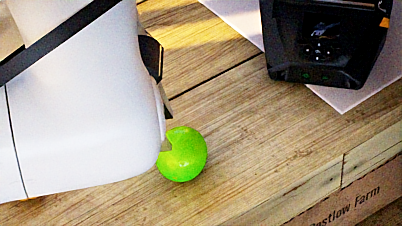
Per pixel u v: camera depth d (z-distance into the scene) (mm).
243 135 1145
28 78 591
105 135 586
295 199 1233
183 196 1099
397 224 1746
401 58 1201
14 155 585
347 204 1684
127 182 1117
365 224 1751
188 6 1283
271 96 1178
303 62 1161
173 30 1258
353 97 1168
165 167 1081
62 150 587
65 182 604
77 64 577
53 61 580
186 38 1248
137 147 595
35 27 580
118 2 577
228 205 1089
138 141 593
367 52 1161
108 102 583
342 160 1235
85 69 578
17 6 587
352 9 1164
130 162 601
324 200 1629
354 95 1169
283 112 1161
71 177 601
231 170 1116
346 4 1168
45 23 576
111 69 581
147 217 1086
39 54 576
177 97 1187
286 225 1614
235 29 1250
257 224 1221
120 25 581
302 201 1246
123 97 585
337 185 1269
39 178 597
